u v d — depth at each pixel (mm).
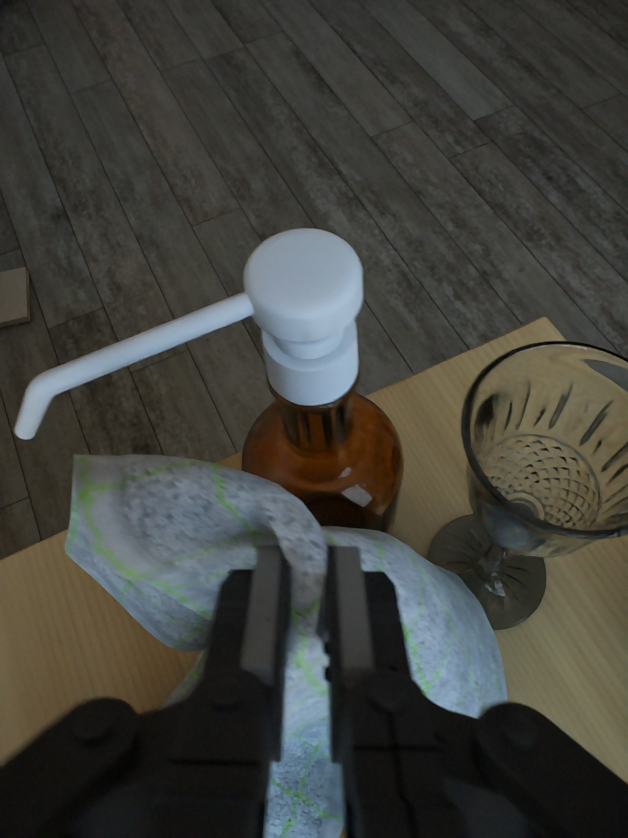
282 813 293
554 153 1595
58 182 1650
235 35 1915
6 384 1357
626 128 1624
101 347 1389
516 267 1429
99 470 140
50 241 1551
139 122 1746
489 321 1363
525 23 1860
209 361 1355
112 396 1327
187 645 243
